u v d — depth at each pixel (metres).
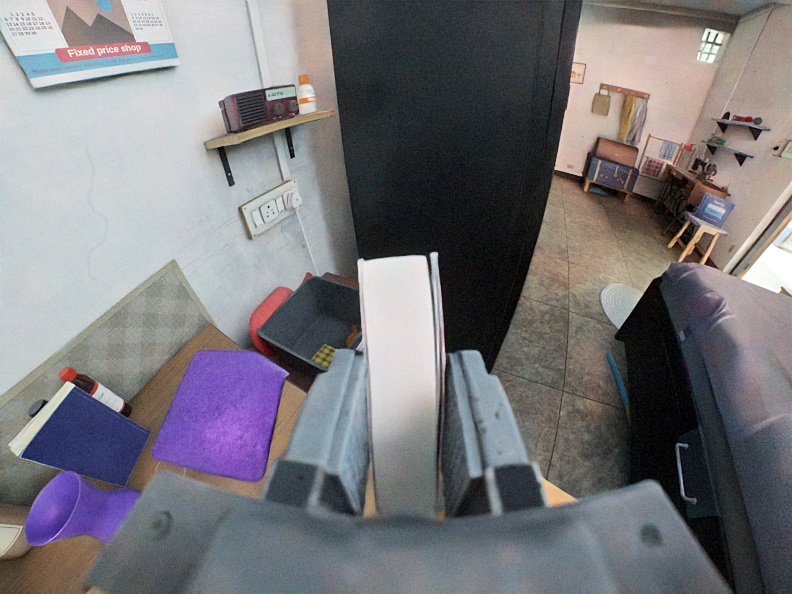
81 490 0.172
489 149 0.471
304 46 0.522
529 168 0.456
